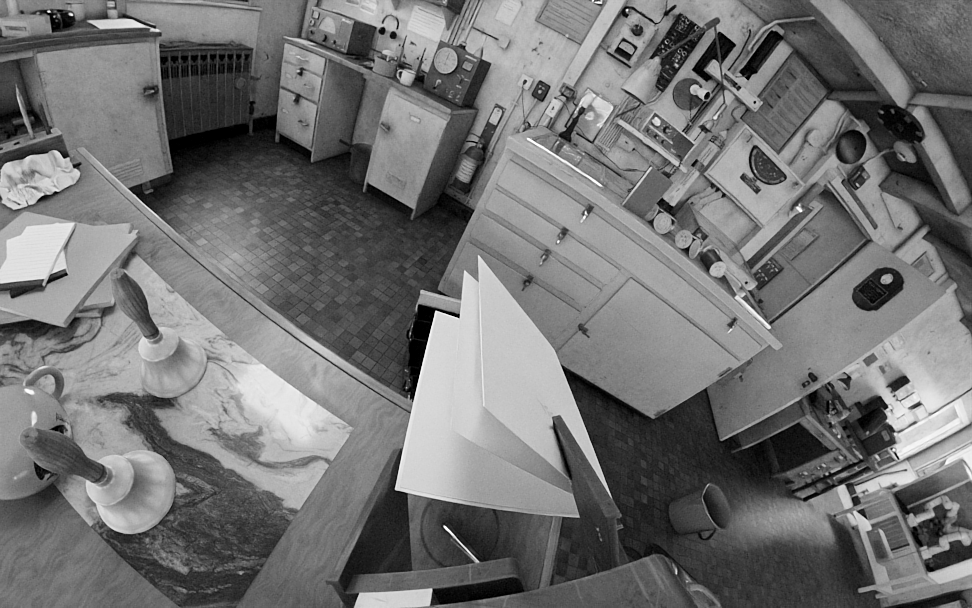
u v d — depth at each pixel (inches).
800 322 75.33
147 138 40.69
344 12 68.81
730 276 59.01
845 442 68.05
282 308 49.67
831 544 74.79
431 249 81.21
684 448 74.08
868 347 51.31
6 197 8.00
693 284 49.54
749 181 61.52
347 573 2.75
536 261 56.66
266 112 81.91
